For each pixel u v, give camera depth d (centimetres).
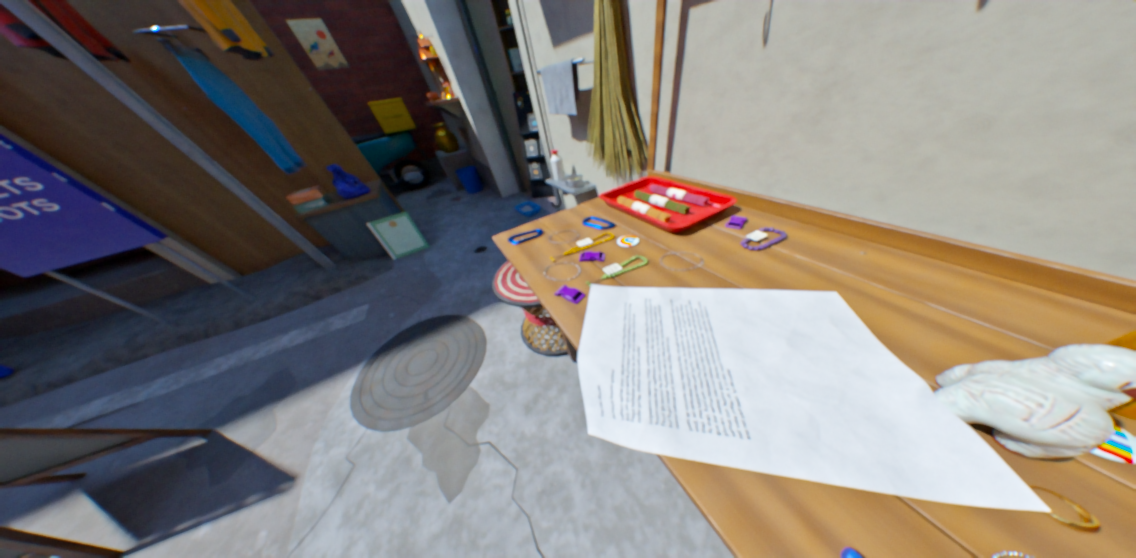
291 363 125.7
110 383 134.1
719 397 22.8
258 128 135.1
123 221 122.1
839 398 21.3
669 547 59.8
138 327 157.2
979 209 29.5
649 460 73.4
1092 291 24.2
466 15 177.2
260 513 77.8
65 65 124.7
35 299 170.4
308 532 72.3
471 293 147.9
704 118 51.0
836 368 23.3
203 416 108.9
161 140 149.9
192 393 120.1
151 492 87.5
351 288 172.5
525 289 85.8
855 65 31.9
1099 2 20.3
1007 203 27.8
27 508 89.6
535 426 85.4
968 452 16.8
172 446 100.0
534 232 53.2
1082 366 14.7
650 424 21.8
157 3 126.8
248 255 198.3
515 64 197.8
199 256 181.0
